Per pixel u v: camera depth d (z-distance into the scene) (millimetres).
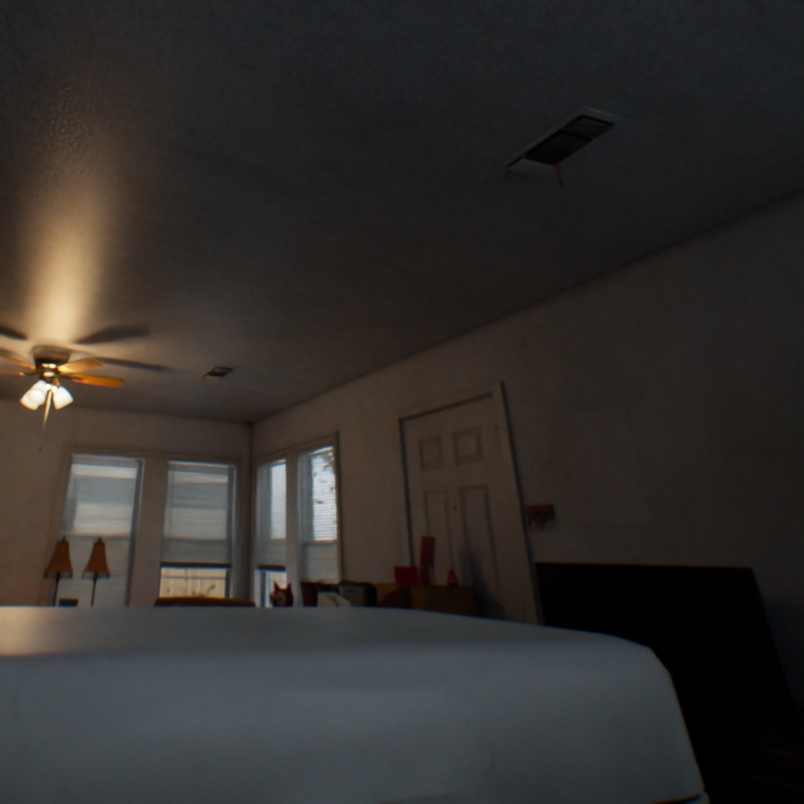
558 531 3111
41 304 3769
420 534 4038
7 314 3947
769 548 2290
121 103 2059
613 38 1748
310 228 2805
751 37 1731
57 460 6084
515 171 2313
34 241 3000
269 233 2860
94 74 1937
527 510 3289
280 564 5739
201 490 6439
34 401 4390
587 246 2890
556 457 3206
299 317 3851
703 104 1985
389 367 4719
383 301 3574
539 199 2529
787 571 2228
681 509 2598
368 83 1940
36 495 5897
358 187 2485
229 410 6384
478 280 3272
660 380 2787
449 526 3827
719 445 2513
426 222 2727
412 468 4242
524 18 1692
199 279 3361
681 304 2768
